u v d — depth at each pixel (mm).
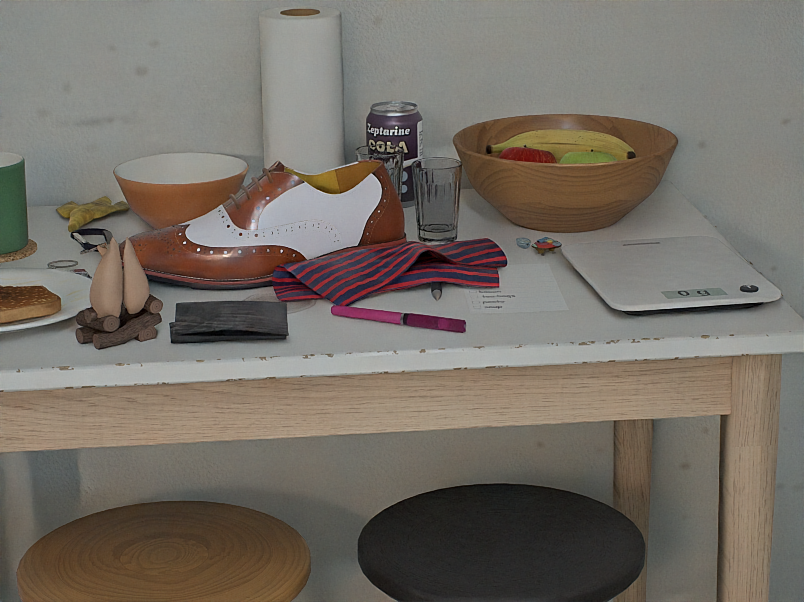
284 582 2027
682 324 1857
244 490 2466
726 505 1921
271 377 1790
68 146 2313
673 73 2364
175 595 2001
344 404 1840
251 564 2068
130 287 1820
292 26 2169
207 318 1842
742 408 1876
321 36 2179
